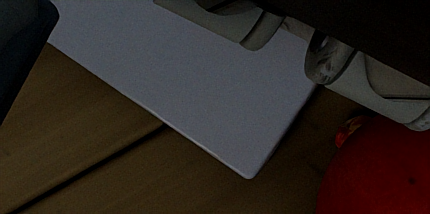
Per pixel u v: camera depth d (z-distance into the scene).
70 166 0.295
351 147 0.232
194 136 0.269
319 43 0.133
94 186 0.294
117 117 0.292
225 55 0.266
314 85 0.262
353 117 0.277
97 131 0.293
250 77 0.265
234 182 0.285
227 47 0.266
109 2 0.273
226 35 0.131
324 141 0.279
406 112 0.134
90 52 0.275
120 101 0.292
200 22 0.130
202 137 0.268
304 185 0.280
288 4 0.059
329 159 0.279
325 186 0.235
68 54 0.276
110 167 0.293
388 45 0.054
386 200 0.210
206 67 0.268
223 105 0.267
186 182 0.288
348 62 0.130
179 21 0.269
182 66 0.269
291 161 0.281
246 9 0.116
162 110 0.270
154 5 0.271
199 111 0.268
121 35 0.273
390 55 0.060
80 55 0.275
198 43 0.268
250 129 0.265
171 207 0.289
